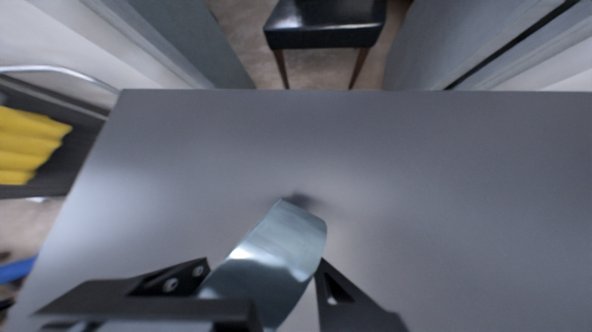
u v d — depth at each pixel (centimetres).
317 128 25.2
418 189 20.7
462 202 19.6
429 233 19.4
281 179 24.3
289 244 9.3
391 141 22.7
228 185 25.7
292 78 112.8
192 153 28.4
